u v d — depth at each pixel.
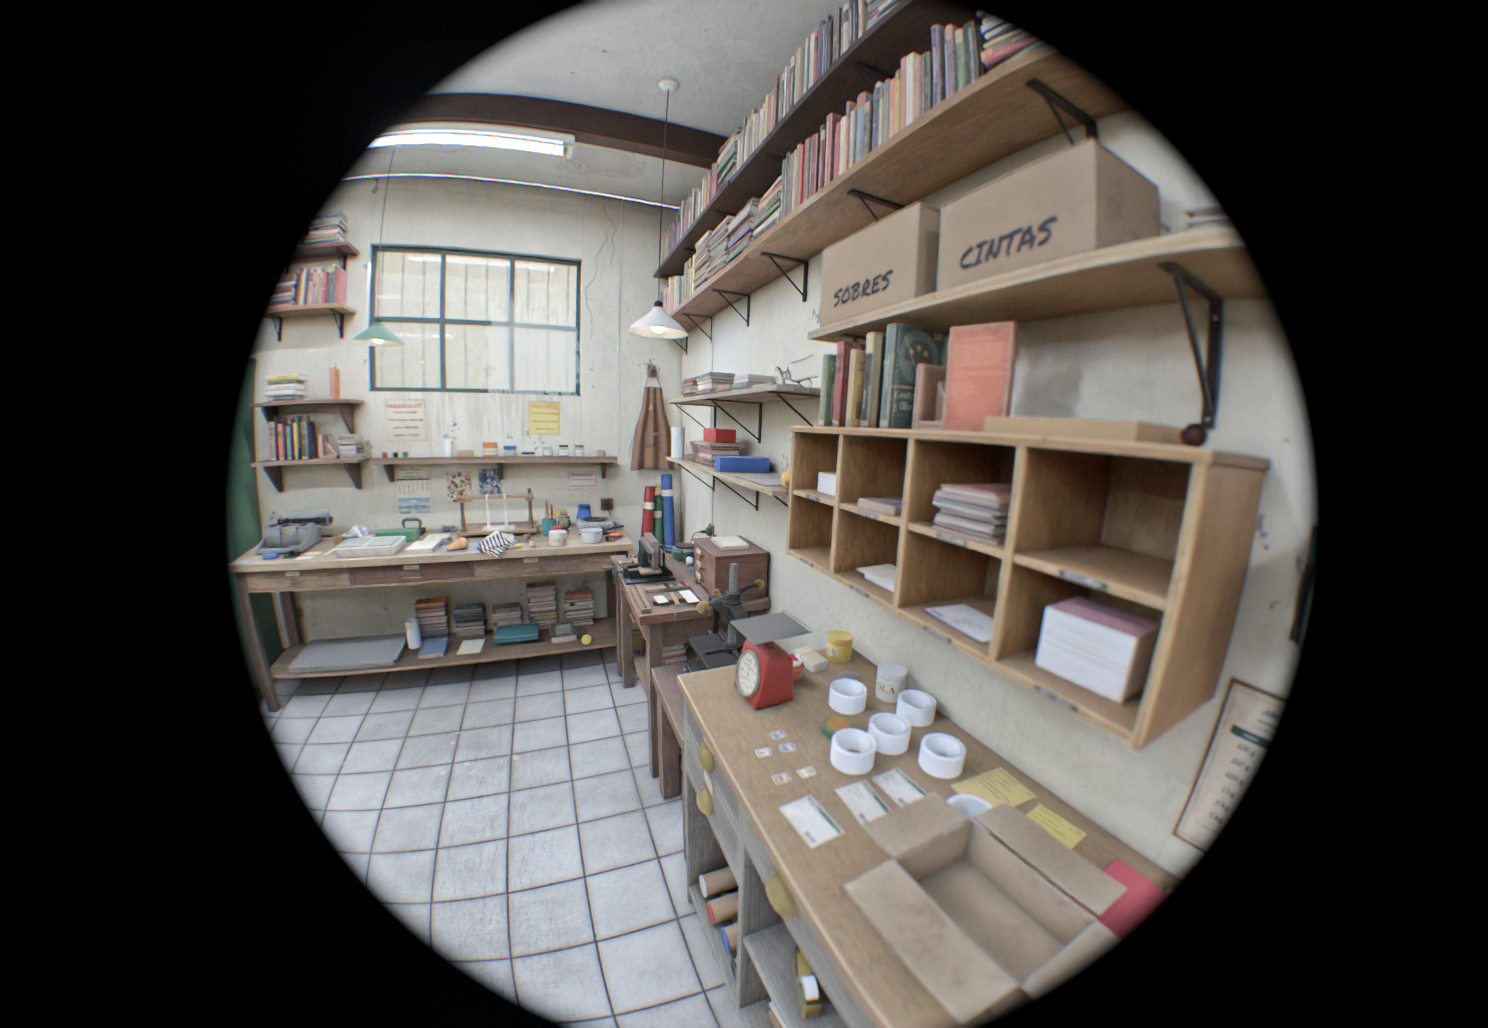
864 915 0.682
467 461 2.877
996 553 0.773
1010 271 0.756
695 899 1.480
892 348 1.019
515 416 3.102
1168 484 0.739
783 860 0.787
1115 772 0.827
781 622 1.329
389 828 1.664
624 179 2.843
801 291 1.860
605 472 3.349
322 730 2.164
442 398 2.887
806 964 0.938
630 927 1.436
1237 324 0.618
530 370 4.370
